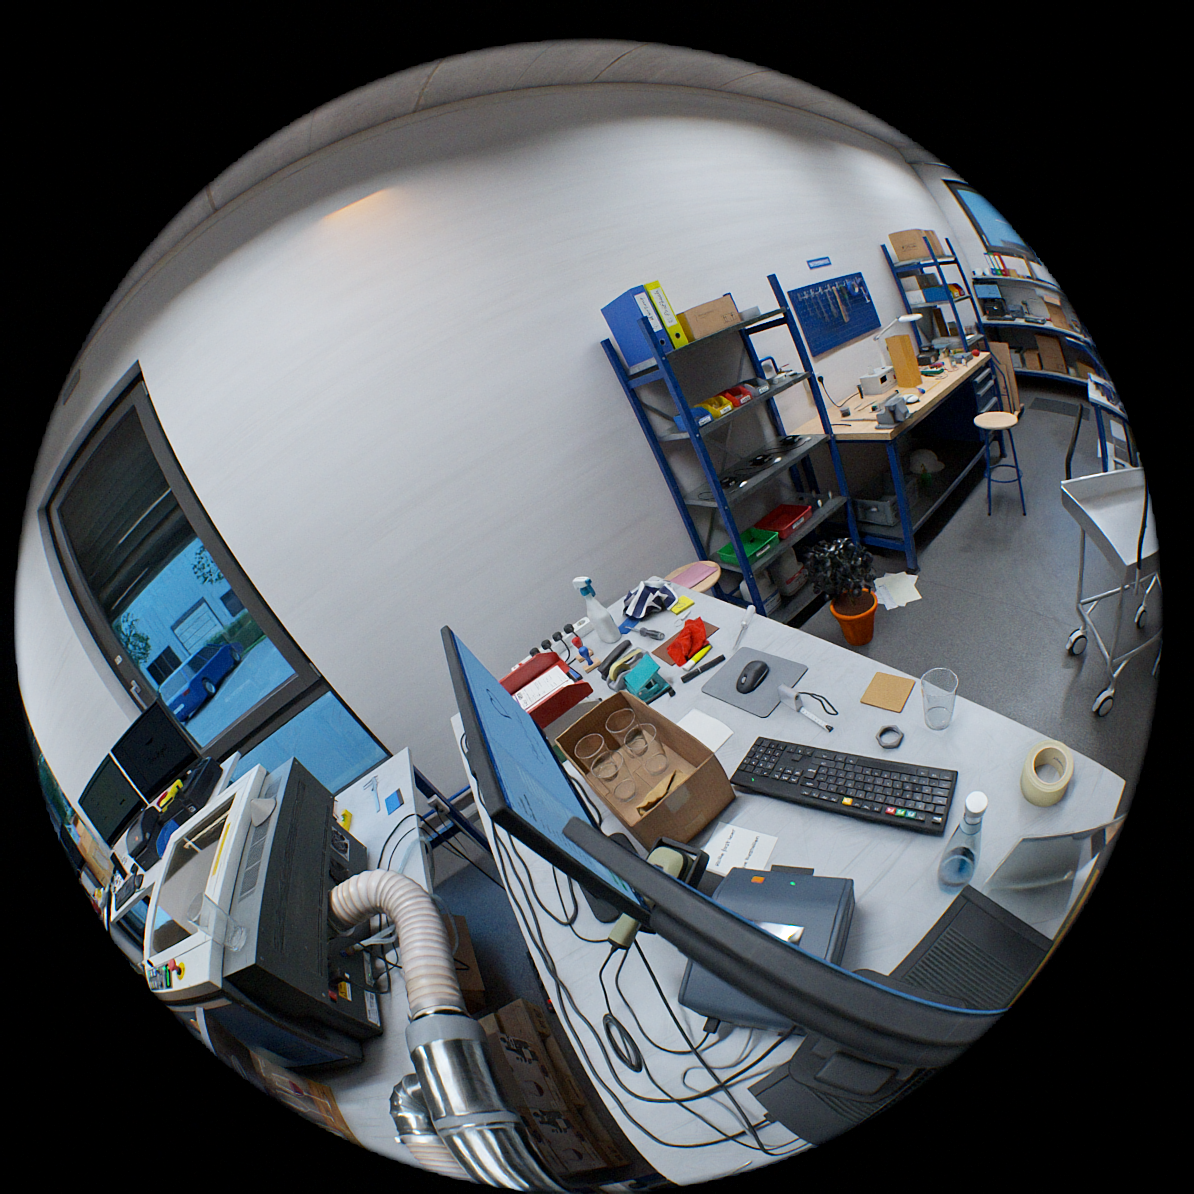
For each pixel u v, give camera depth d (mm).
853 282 2425
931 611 2031
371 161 1289
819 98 1413
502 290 1767
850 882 538
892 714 839
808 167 2114
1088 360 2134
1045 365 2852
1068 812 430
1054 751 508
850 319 2556
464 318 1745
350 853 1138
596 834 312
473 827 1837
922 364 2618
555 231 1759
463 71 904
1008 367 2772
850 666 1007
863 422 2180
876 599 2013
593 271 1889
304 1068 548
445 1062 485
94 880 1408
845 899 504
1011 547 1996
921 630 1977
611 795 1046
